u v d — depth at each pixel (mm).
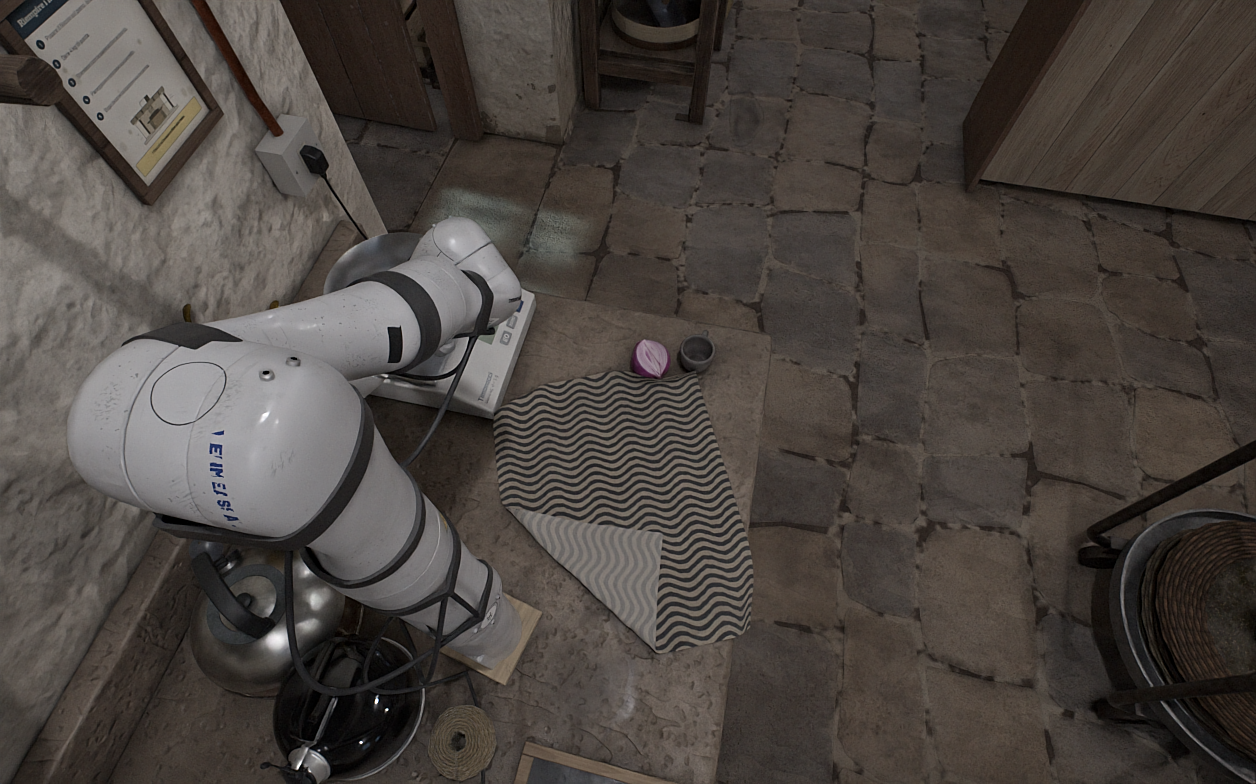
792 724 1613
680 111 2734
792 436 2000
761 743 1592
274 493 285
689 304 2243
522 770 857
